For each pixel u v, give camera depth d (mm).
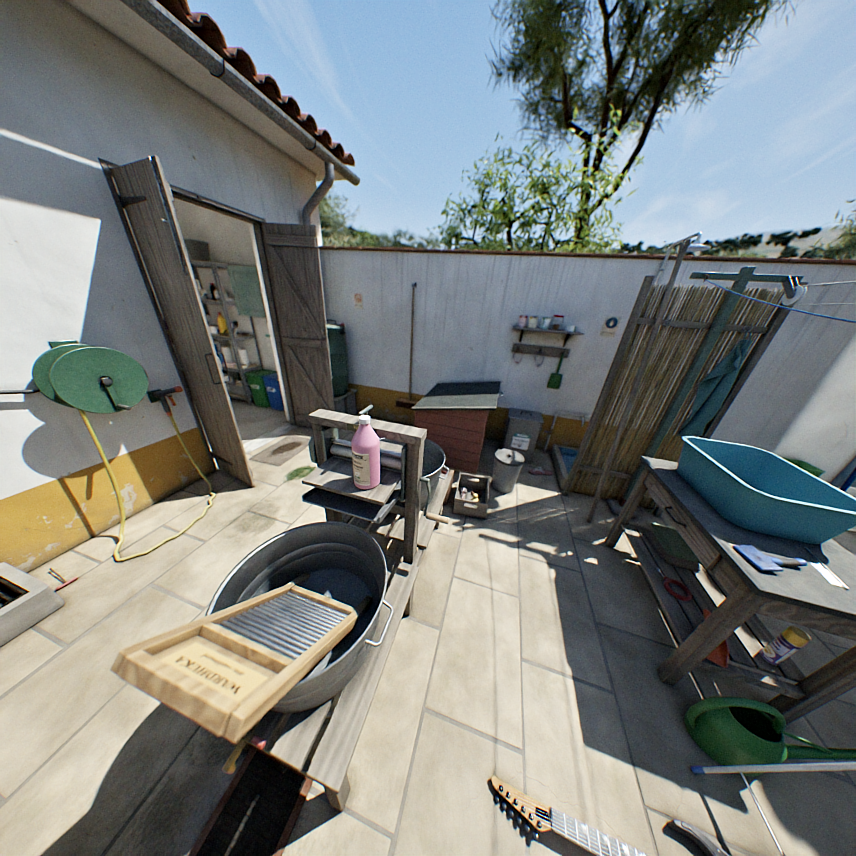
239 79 1583
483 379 2987
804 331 2092
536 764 950
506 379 2913
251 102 1717
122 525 1635
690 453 1377
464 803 864
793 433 2382
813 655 1333
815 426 2316
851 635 859
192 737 952
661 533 1576
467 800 870
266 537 1745
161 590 1401
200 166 1833
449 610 1408
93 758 893
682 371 1772
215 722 419
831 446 2342
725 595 1348
